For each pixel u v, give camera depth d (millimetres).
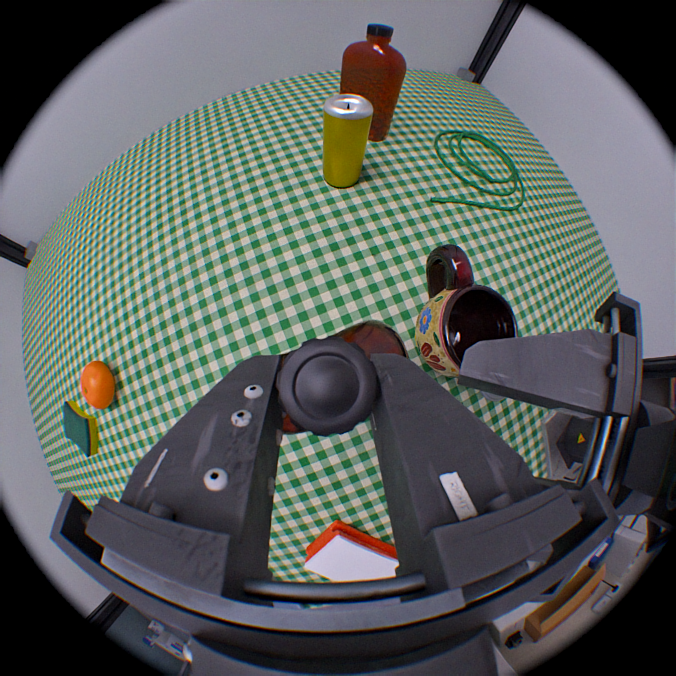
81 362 259
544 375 78
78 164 216
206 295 286
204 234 294
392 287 302
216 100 326
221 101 325
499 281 315
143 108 229
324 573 217
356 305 297
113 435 254
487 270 316
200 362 278
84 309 268
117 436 255
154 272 284
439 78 379
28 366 234
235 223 298
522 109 351
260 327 287
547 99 251
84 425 224
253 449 57
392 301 301
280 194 306
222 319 285
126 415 261
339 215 308
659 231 157
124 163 298
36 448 196
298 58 293
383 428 76
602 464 57
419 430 64
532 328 313
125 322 274
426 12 155
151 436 262
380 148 326
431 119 346
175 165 303
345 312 296
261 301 290
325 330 292
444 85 374
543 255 330
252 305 289
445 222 318
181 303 283
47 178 154
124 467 250
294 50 265
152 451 50
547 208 345
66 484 220
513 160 353
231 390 77
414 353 296
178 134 311
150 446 260
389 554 237
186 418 63
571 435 271
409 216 315
